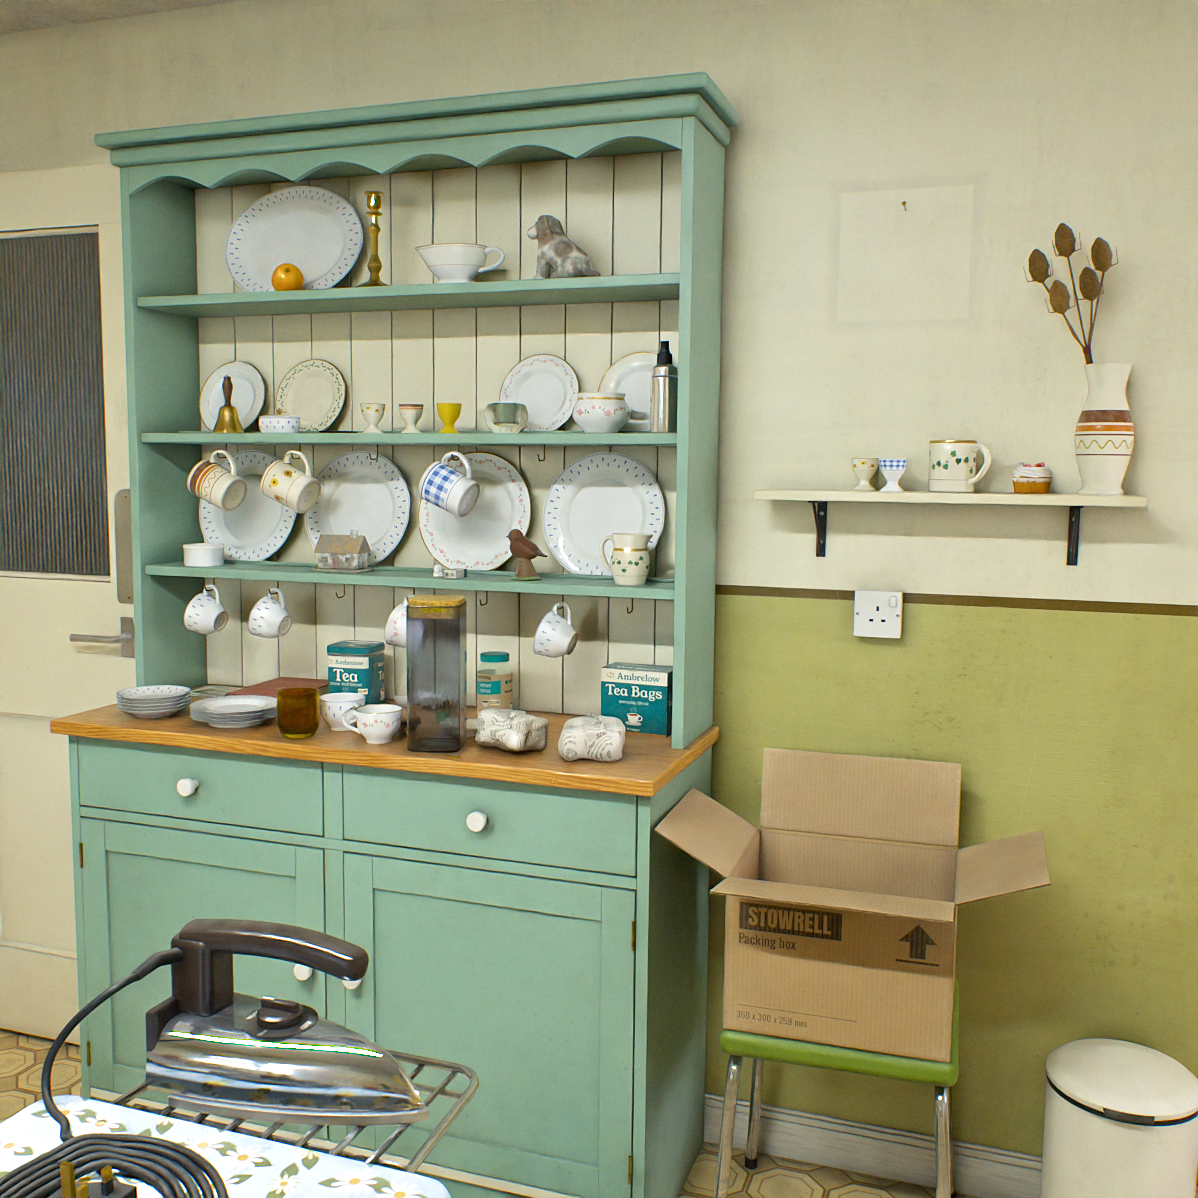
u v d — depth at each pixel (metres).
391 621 2.361
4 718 2.836
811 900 1.780
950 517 2.208
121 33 2.706
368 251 2.517
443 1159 2.198
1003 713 2.212
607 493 2.380
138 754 2.340
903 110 2.166
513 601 2.486
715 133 2.168
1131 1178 1.951
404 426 2.530
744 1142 2.451
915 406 2.210
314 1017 1.002
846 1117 2.389
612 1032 2.057
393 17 2.480
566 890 2.060
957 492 2.096
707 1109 2.472
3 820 2.869
